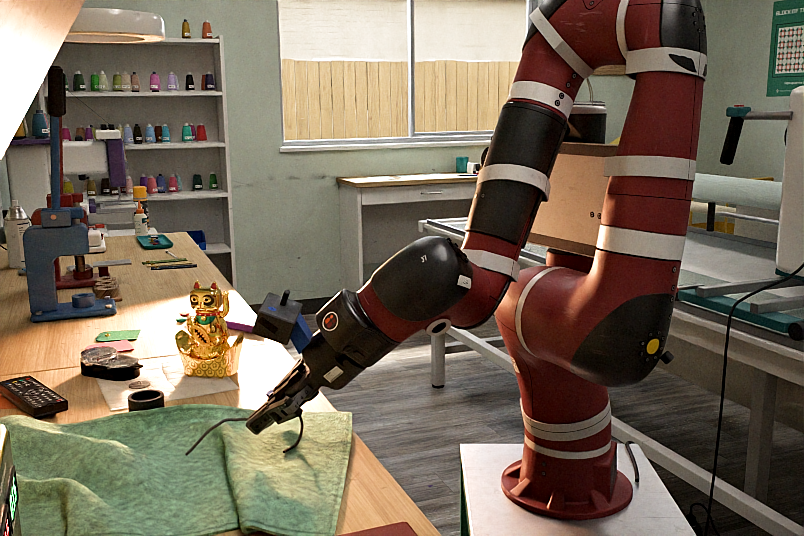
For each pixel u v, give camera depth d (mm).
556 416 1223
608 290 996
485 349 3227
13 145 3115
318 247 5033
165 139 4415
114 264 2075
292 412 963
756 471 2492
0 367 1422
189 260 2377
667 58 951
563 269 1130
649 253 974
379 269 961
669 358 1023
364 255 5124
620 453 1431
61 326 1682
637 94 975
